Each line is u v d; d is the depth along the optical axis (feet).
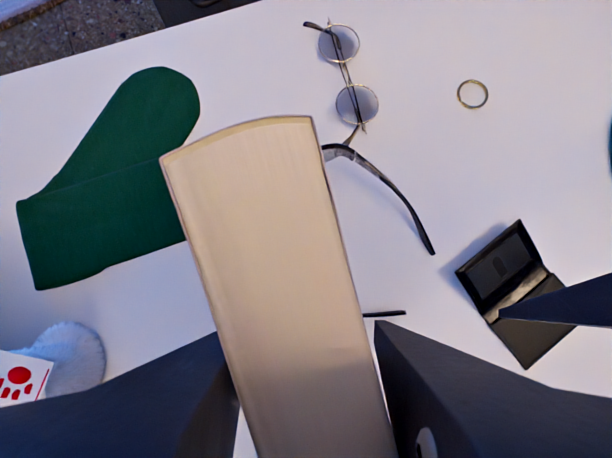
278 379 0.228
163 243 1.264
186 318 1.234
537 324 1.230
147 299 1.242
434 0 1.428
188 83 1.356
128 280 1.251
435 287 1.260
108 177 1.291
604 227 1.299
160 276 1.254
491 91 1.373
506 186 1.318
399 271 1.267
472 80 1.368
